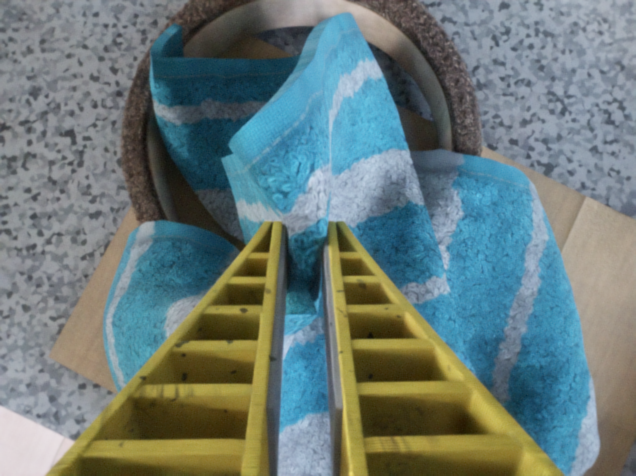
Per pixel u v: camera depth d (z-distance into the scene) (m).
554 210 0.229
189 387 0.069
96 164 0.237
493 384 0.208
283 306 0.097
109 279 0.226
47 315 0.229
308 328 0.196
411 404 0.069
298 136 0.105
